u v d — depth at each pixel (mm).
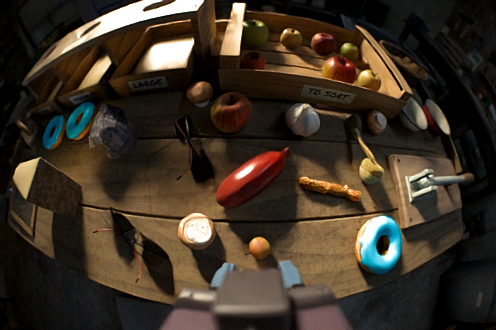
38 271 622
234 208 249
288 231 240
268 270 83
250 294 63
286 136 298
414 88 424
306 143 295
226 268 135
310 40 428
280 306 54
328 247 231
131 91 309
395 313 727
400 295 787
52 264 706
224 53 232
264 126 303
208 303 80
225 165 273
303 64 371
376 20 1943
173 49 366
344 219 248
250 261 222
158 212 240
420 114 315
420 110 313
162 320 276
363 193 265
